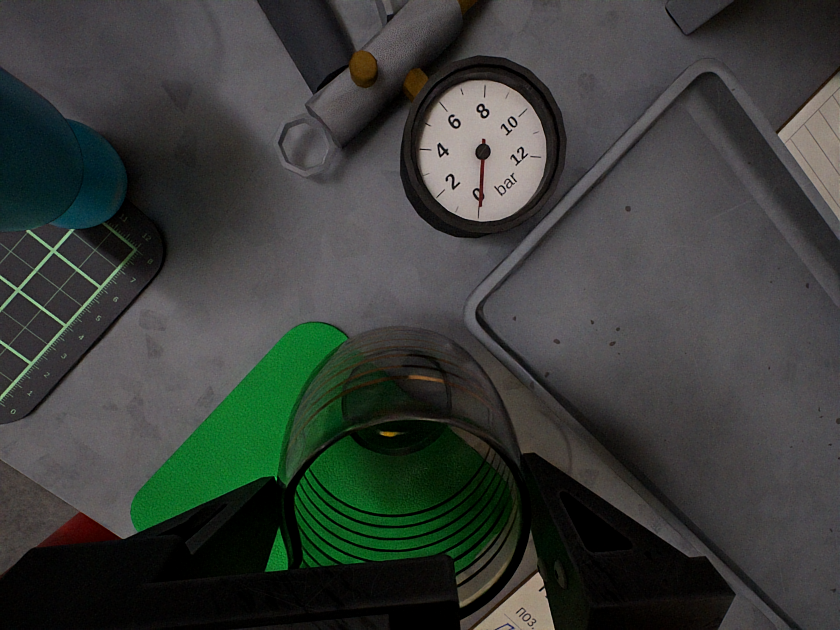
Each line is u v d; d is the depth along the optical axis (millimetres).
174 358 172
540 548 105
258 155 163
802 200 176
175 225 164
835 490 220
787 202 182
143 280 163
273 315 174
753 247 191
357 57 134
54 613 58
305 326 172
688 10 165
